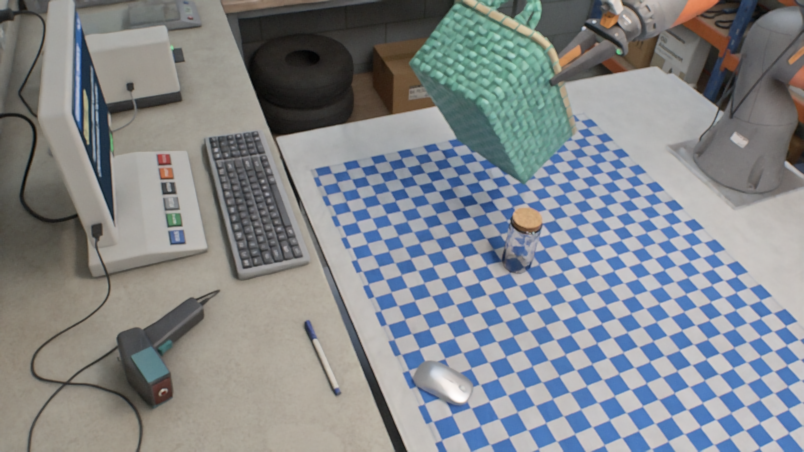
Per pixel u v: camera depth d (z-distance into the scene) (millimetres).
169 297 1085
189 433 903
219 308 1073
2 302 1057
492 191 1542
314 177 1550
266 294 1100
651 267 1377
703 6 1115
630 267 1374
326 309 1082
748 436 1083
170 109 1503
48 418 906
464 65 1143
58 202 1247
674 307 1295
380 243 1394
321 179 1546
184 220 1197
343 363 1004
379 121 1740
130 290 1091
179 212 1210
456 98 1169
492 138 1199
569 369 1174
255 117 1493
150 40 1398
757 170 1548
